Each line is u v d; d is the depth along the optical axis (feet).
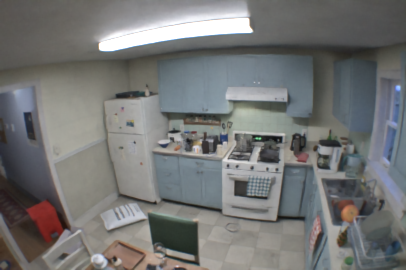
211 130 11.006
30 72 5.877
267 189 8.216
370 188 5.064
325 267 3.645
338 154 6.500
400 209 3.198
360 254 2.905
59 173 7.599
